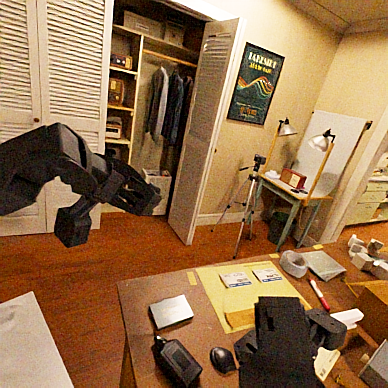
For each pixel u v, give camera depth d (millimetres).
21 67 1536
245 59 2126
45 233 2085
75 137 282
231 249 2477
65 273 1740
